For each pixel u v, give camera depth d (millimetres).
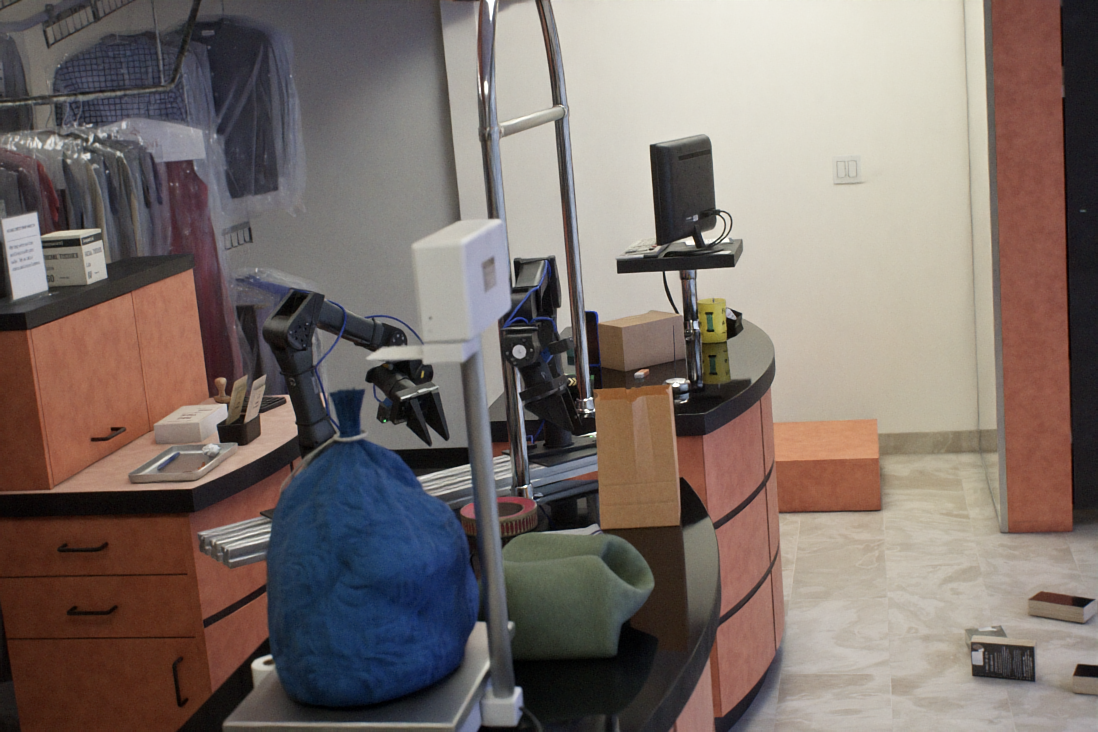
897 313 6616
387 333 3236
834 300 6655
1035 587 5055
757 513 4280
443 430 3223
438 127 6835
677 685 2311
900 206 6525
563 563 2486
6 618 3644
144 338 4043
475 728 2147
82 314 3734
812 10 6436
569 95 6697
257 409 3865
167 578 3543
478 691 2133
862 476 5959
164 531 3520
